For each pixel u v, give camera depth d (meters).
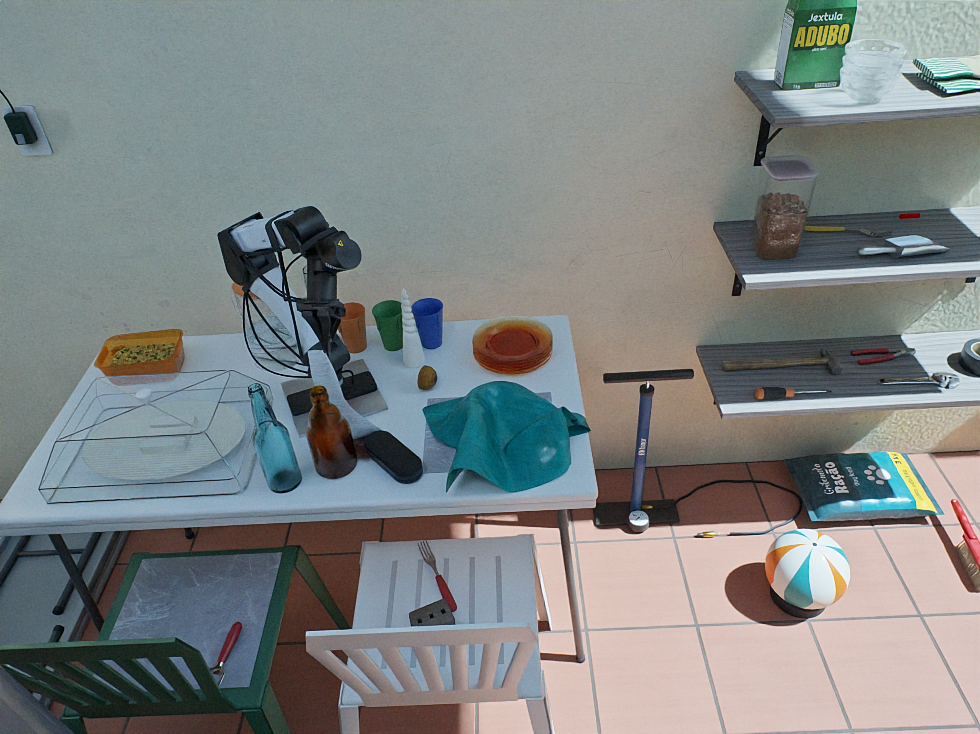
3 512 1.514
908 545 2.205
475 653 1.548
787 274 1.733
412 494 1.485
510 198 1.906
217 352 1.904
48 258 1.999
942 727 1.795
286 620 2.135
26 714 0.838
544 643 2.030
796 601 1.965
